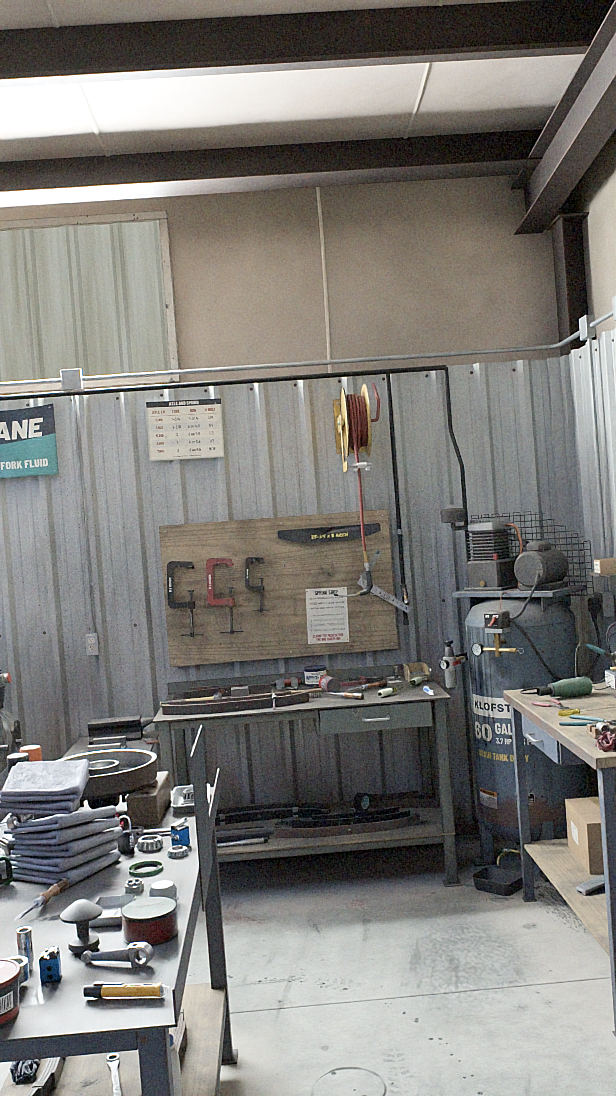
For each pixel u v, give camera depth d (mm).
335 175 4875
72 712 5042
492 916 4063
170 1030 2861
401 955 3768
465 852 4843
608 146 4645
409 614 5070
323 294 5191
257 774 5083
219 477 5020
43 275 5107
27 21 3822
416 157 5037
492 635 4475
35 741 5035
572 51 3930
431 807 4819
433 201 5203
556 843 4161
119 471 5024
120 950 1906
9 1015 1711
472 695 4636
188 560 4988
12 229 5081
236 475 5046
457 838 5057
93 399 5013
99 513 5026
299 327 5186
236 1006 3464
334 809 4911
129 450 4998
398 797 4960
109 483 5025
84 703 5043
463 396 5084
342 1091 2902
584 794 4554
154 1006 1732
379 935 3962
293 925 4123
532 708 3814
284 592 5010
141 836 2688
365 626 5029
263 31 3907
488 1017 3262
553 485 5112
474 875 4391
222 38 3902
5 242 5096
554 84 4556
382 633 5033
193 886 2137
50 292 5110
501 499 5103
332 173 4844
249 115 4634
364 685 4708
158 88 4324
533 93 4626
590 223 4937
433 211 5202
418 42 3932
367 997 3459
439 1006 3358
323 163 5019
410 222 5198
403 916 4131
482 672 4535
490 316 5219
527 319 5229
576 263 5069
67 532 5022
